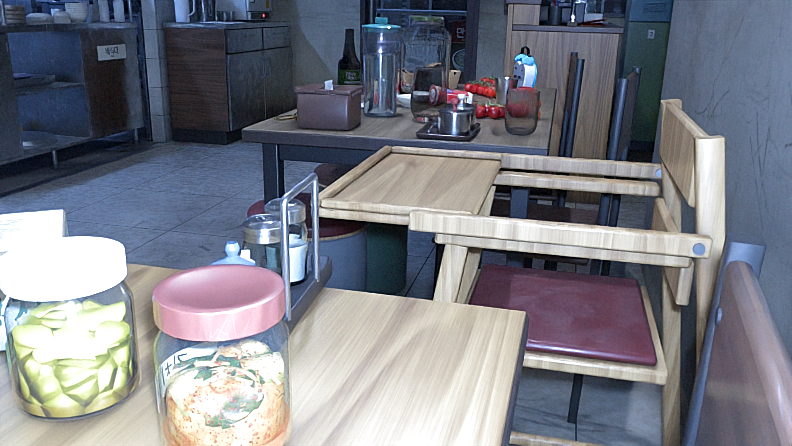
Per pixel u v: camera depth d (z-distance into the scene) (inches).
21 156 155.12
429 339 24.12
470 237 35.61
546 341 38.38
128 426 18.81
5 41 147.31
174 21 200.14
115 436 18.36
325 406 19.96
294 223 27.19
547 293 44.86
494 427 19.15
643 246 32.83
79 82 173.51
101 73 179.07
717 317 17.35
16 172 163.35
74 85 170.15
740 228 53.79
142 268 29.87
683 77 87.20
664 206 44.27
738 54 59.64
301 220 27.42
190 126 201.10
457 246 36.00
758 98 52.13
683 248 32.42
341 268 75.65
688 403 66.61
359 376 21.61
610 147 60.95
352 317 25.68
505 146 58.65
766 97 50.06
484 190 41.17
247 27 202.16
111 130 185.13
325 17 233.60
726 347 16.03
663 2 191.98
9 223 24.44
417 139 60.24
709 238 32.13
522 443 56.42
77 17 174.26
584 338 38.84
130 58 190.30
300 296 25.29
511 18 141.23
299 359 22.56
